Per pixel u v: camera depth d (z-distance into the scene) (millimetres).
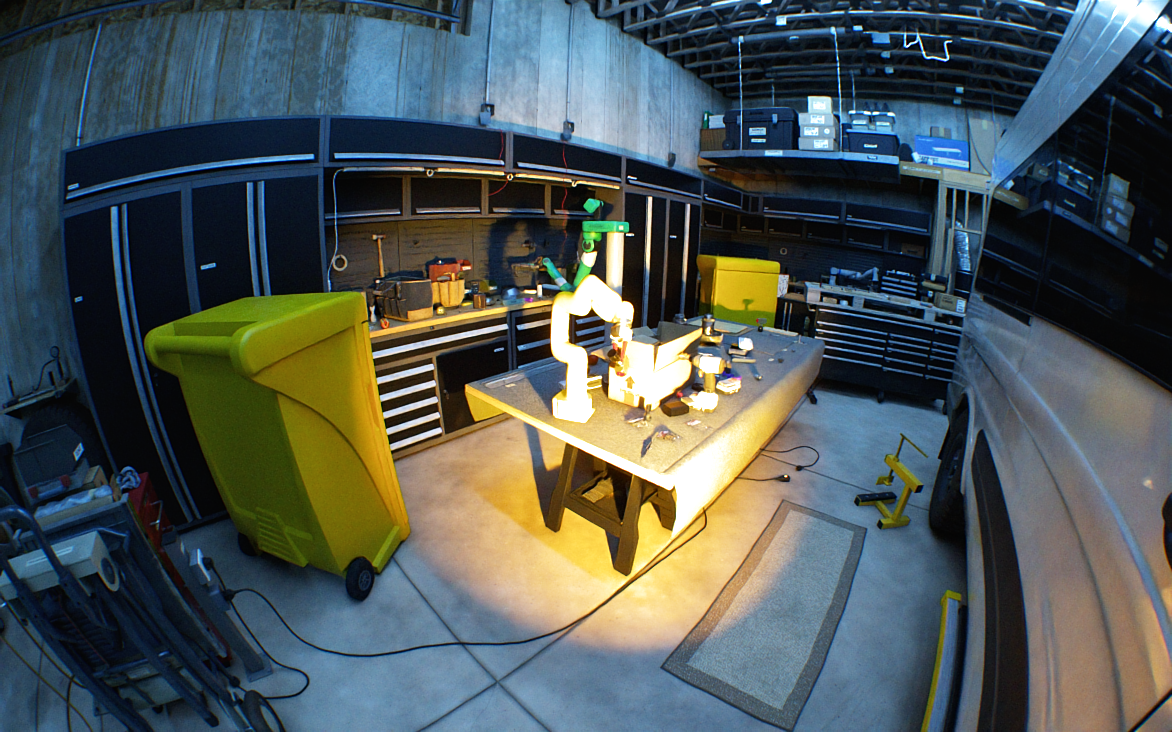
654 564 1835
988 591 680
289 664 1055
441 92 2675
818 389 4095
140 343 1211
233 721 614
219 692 633
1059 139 620
